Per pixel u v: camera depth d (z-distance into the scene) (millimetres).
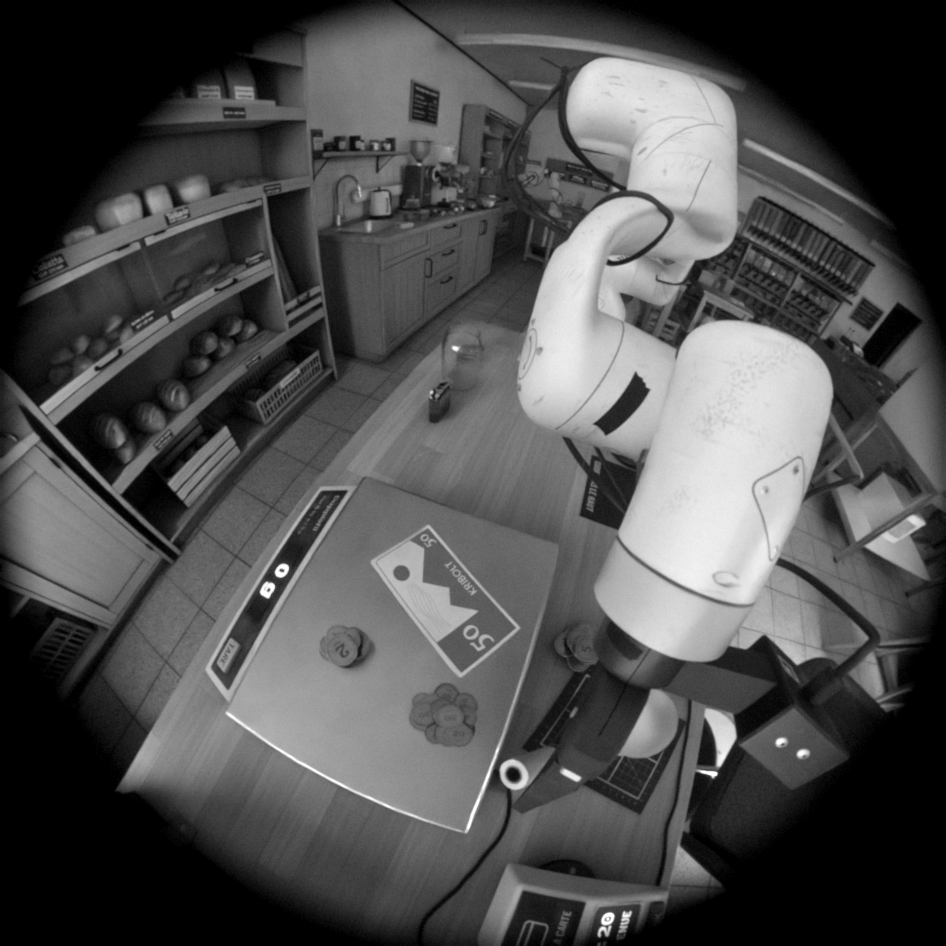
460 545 338
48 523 563
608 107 145
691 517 103
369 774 192
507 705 244
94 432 757
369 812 226
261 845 176
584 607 405
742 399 90
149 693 790
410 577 305
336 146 1267
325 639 251
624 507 192
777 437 83
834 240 2596
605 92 136
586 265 136
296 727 206
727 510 94
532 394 166
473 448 557
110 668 787
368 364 2212
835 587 1409
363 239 1530
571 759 103
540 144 3748
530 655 276
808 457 83
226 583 1173
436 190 2312
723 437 95
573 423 164
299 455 1656
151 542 1039
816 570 1491
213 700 265
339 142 1281
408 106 1624
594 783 260
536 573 326
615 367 144
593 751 101
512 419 613
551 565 333
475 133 2348
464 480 514
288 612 270
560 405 157
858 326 3278
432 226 1852
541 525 478
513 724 308
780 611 1311
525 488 517
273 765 237
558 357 148
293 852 180
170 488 1230
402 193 2158
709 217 136
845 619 1257
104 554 791
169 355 1119
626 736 105
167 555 1146
